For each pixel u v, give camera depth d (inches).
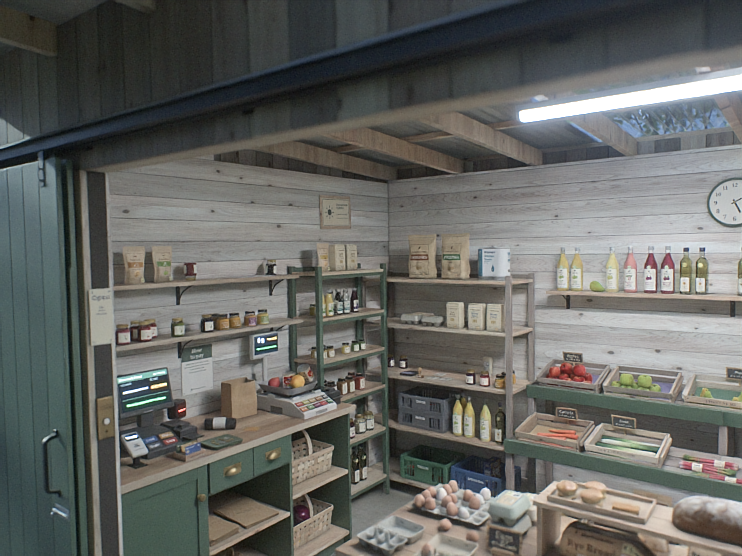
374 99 50.58
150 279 125.29
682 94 89.41
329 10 53.16
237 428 124.78
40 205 80.73
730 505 66.33
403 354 191.70
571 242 156.75
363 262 182.77
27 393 86.14
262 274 150.14
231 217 142.04
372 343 187.07
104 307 84.40
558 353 160.34
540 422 147.12
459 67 45.50
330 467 142.57
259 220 149.05
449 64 46.07
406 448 192.77
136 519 98.10
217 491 111.78
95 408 83.94
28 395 85.97
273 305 153.30
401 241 190.06
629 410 135.83
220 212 139.45
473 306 159.47
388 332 193.82
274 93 53.20
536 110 103.00
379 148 144.89
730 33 34.63
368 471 177.09
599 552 73.38
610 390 137.99
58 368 79.79
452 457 182.30
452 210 178.15
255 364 148.78
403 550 79.40
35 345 83.76
